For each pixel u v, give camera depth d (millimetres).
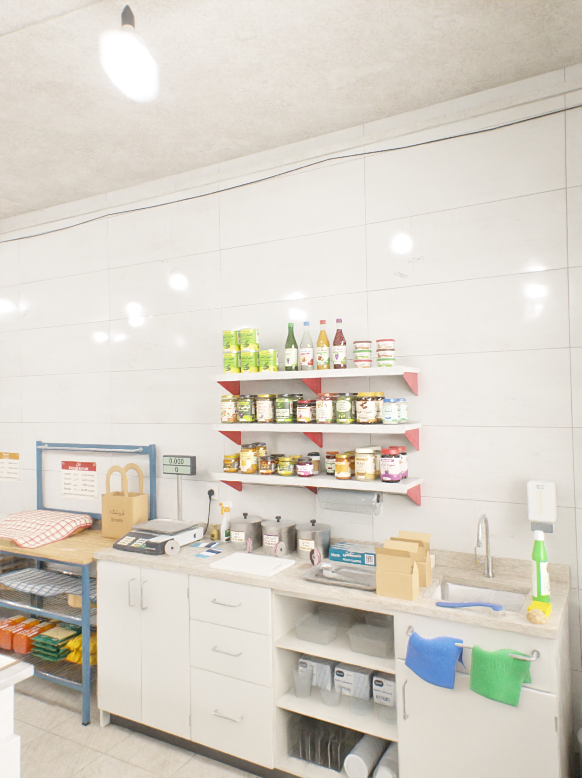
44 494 4101
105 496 3541
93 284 3866
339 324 2974
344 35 2198
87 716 3083
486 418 2613
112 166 3381
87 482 3887
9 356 4299
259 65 2381
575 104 2445
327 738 2696
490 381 2605
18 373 4248
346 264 2956
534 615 2020
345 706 2494
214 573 2672
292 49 2278
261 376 2919
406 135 2802
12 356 4282
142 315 3649
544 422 2495
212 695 2683
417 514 2769
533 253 2519
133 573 2932
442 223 2714
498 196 2592
